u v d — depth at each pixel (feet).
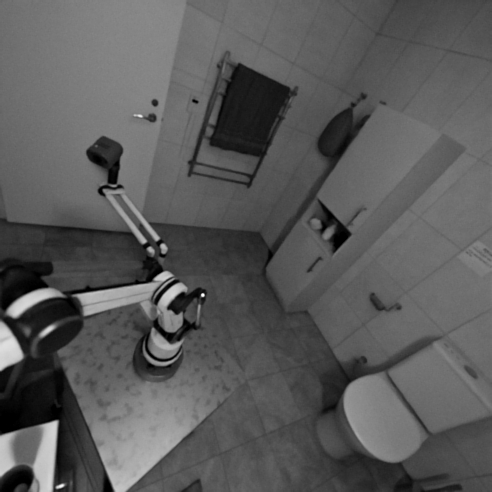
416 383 4.673
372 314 6.005
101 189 2.517
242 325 6.374
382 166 4.891
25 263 0.874
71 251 5.995
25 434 1.586
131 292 1.353
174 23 4.328
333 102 7.106
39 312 0.825
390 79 5.850
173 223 8.241
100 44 4.226
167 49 4.545
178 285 1.625
